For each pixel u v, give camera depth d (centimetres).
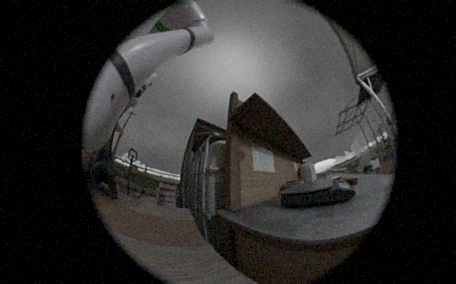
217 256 6.0
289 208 20.2
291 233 7.6
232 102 45.2
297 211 16.0
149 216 10.6
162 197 115.1
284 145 63.7
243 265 8.9
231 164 30.2
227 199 26.1
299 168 96.5
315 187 16.6
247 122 38.9
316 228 5.8
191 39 8.3
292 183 42.4
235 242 16.4
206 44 15.8
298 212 15.2
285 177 59.7
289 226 10.1
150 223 7.9
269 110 31.9
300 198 18.7
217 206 32.4
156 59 5.1
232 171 29.4
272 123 39.5
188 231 12.7
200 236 11.9
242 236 15.8
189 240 9.1
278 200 33.9
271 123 39.5
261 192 37.8
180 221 16.8
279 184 50.7
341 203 7.8
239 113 33.6
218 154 43.6
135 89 5.2
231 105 44.8
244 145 42.0
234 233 18.2
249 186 34.7
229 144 34.4
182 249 5.3
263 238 9.6
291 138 53.3
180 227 13.3
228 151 33.6
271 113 33.4
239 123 39.5
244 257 11.0
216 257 5.7
